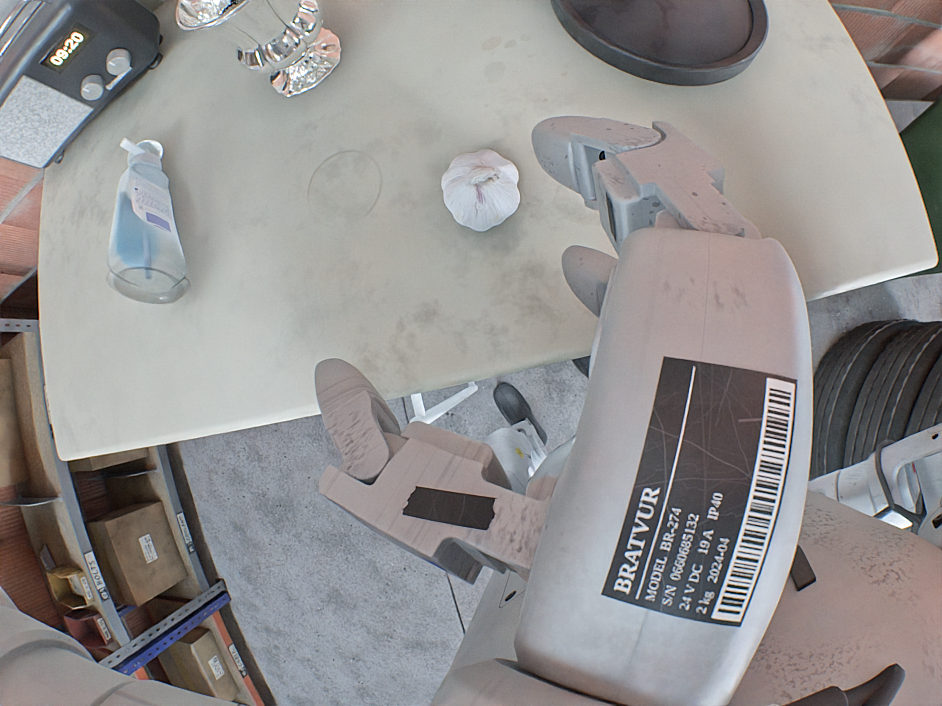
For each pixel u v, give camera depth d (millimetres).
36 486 861
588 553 51
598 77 269
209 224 323
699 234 65
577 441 60
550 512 62
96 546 995
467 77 285
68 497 838
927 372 591
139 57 307
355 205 299
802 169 244
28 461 867
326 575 1267
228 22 199
